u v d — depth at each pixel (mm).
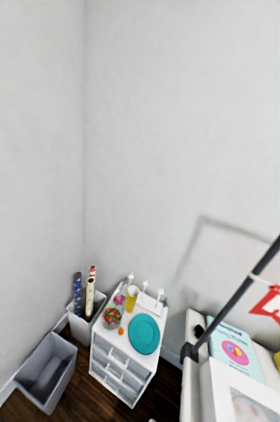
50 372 968
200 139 556
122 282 1009
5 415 796
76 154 760
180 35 478
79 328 1031
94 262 1114
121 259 976
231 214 602
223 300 760
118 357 736
